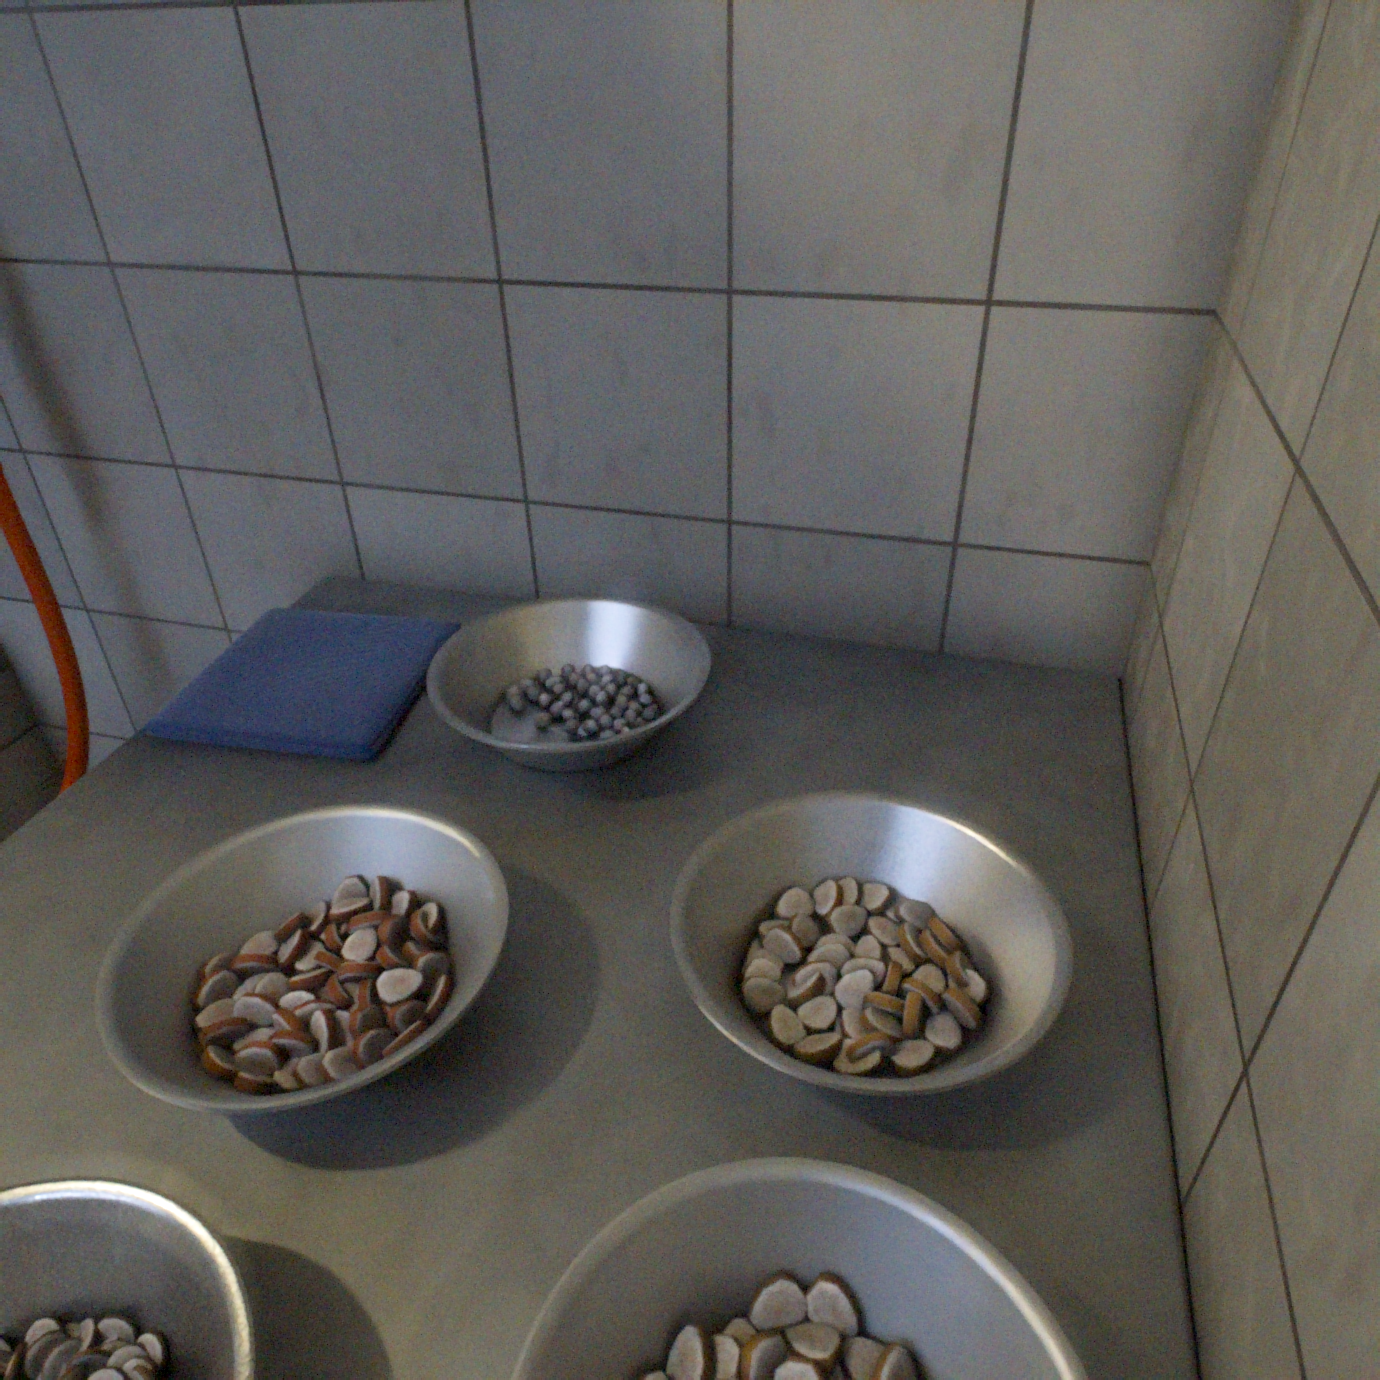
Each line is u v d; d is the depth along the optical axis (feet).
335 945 1.549
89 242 2.341
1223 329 1.702
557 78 1.876
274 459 2.532
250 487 2.602
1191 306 1.791
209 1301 1.065
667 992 1.527
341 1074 1.372
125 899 1.714
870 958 1.495
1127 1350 1.111
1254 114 1.620
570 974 1.560
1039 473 2.024
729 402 2.123
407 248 2.136
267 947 1.576
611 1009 1.504
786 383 2.068
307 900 1.651
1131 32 1.607
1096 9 1.603
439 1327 1.148
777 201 1.886
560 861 1.765
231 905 1.590
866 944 1.541
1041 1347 0.992
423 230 2.105
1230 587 1.431
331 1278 1.195
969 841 1.591
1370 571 0.953
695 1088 1.391
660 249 1.992
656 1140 1.329
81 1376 1.081
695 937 1.461
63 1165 1.320
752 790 1.911
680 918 1.453
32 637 3.168
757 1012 1.458
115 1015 1.344
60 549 2.920
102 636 3.074
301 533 2.638
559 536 2.422
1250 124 1.628
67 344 2.517
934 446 2.053
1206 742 1.442
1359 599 0.970
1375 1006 0.820
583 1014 1.497
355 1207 1.265
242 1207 1.268
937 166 1.782
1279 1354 0.909
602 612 2.234
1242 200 1.686
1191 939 1.376
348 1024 1.409
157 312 2.393
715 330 2.049
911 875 1.638
